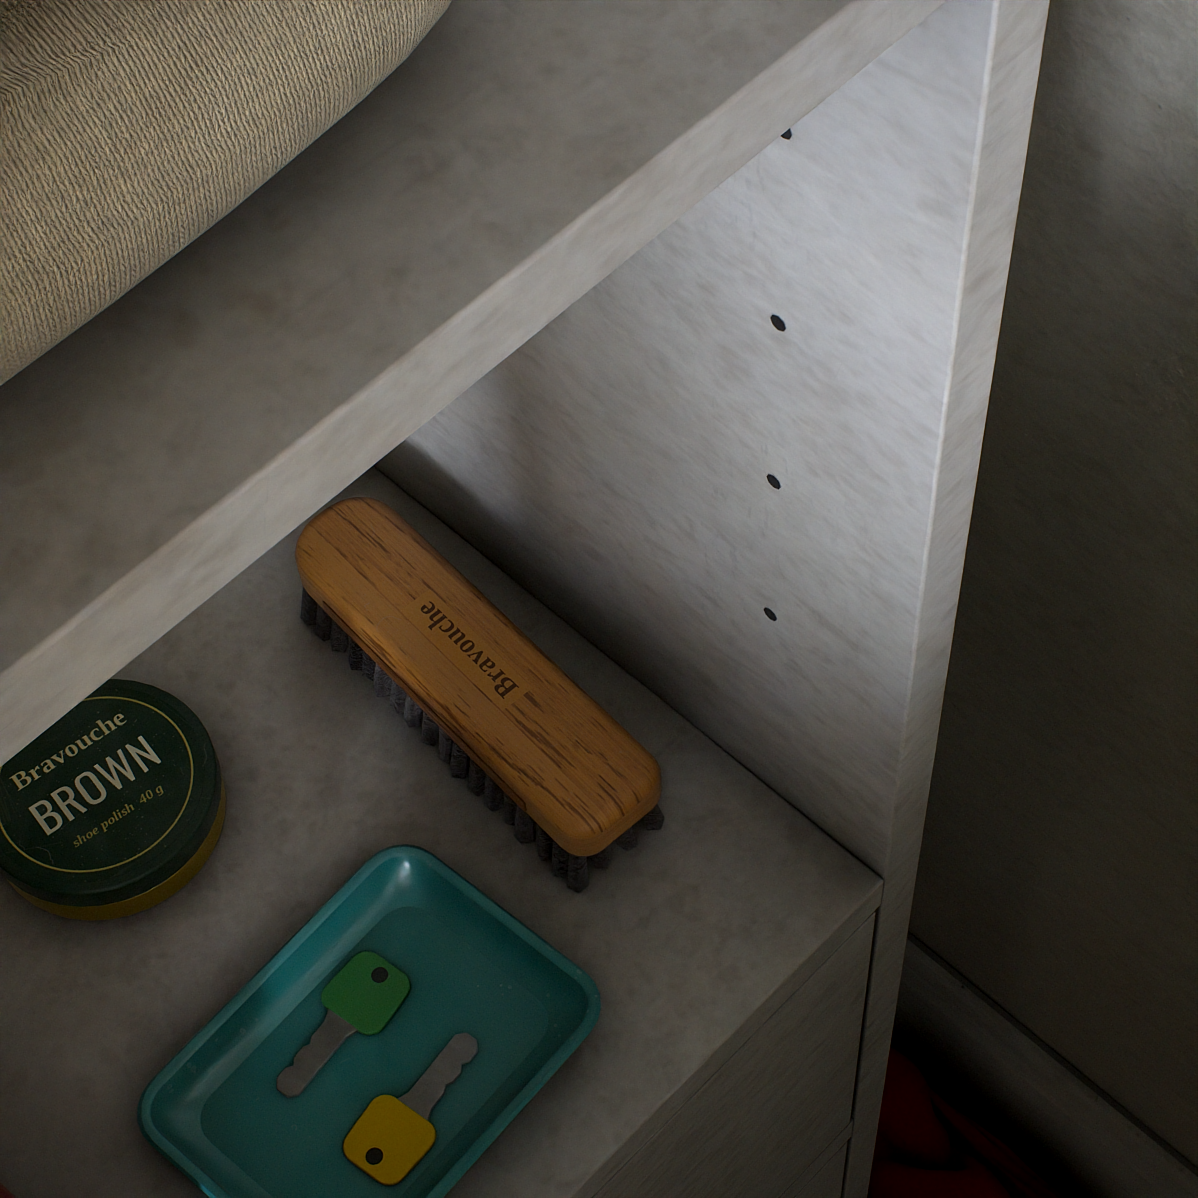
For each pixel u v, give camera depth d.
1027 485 0.992
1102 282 0.865
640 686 0.758
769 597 0.647
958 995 1.396
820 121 0.480
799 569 0.622
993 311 0.503
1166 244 0.824
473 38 0.386
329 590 0.735
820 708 0.670
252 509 0.342
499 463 0.727
